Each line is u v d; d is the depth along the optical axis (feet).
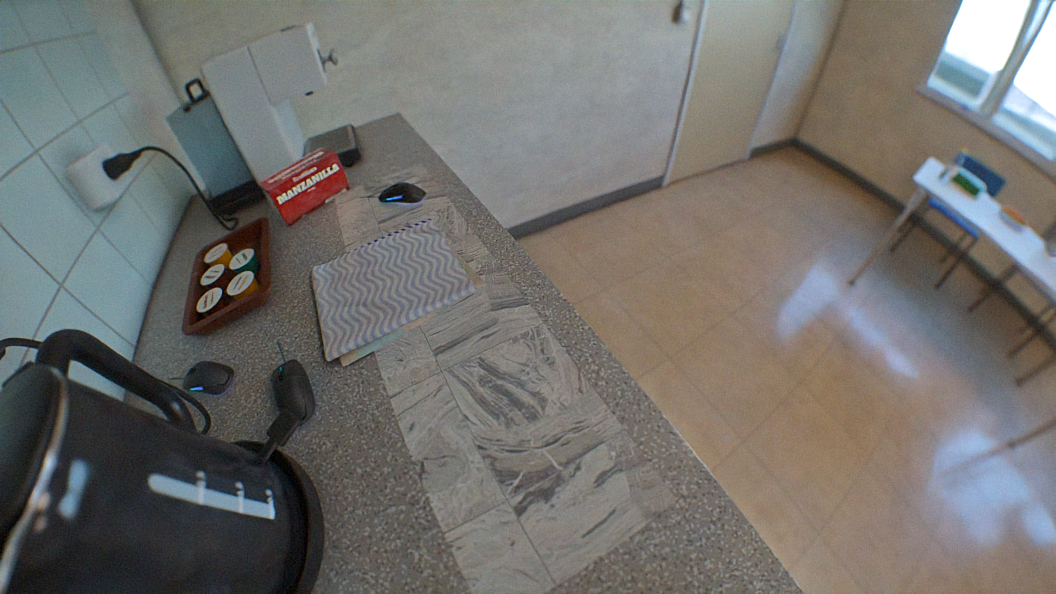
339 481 0.871
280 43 1.361
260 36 2.284
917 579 2.134
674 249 5.831
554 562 0.737
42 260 0.714
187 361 1.139
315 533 0.729
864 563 2.452
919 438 3.216
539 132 4.765
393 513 0.820
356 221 1.675
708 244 5.909
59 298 0.778
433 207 1.707
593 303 5.102
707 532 0.750
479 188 4.956
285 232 1.672
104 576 0.255
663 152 6.424
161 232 1.651
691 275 5.412
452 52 3.381
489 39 3.459
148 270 1.439
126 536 0.306
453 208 1.691
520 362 1.115
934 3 3.626
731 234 6.097
